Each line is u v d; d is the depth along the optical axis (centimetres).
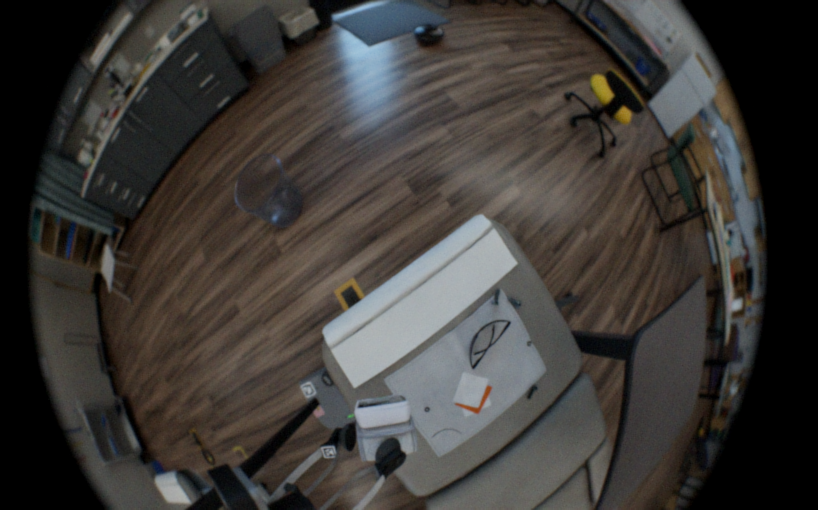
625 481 13.8
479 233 60.3
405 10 162.9
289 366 111.5
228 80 119.3
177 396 106.0
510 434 50.9
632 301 109.6
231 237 124.8
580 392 51.7
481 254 59.3
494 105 136.0
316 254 121.2
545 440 49.4
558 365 53.5
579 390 52.1
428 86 139.5
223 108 143.0
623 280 112.7
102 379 79.3
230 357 112.3
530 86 140.7
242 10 97.1
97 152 48.6
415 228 122.0
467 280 58.3
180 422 101.9
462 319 56.9
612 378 101.5
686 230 116.1
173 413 102.9
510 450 51.5
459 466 49.8
